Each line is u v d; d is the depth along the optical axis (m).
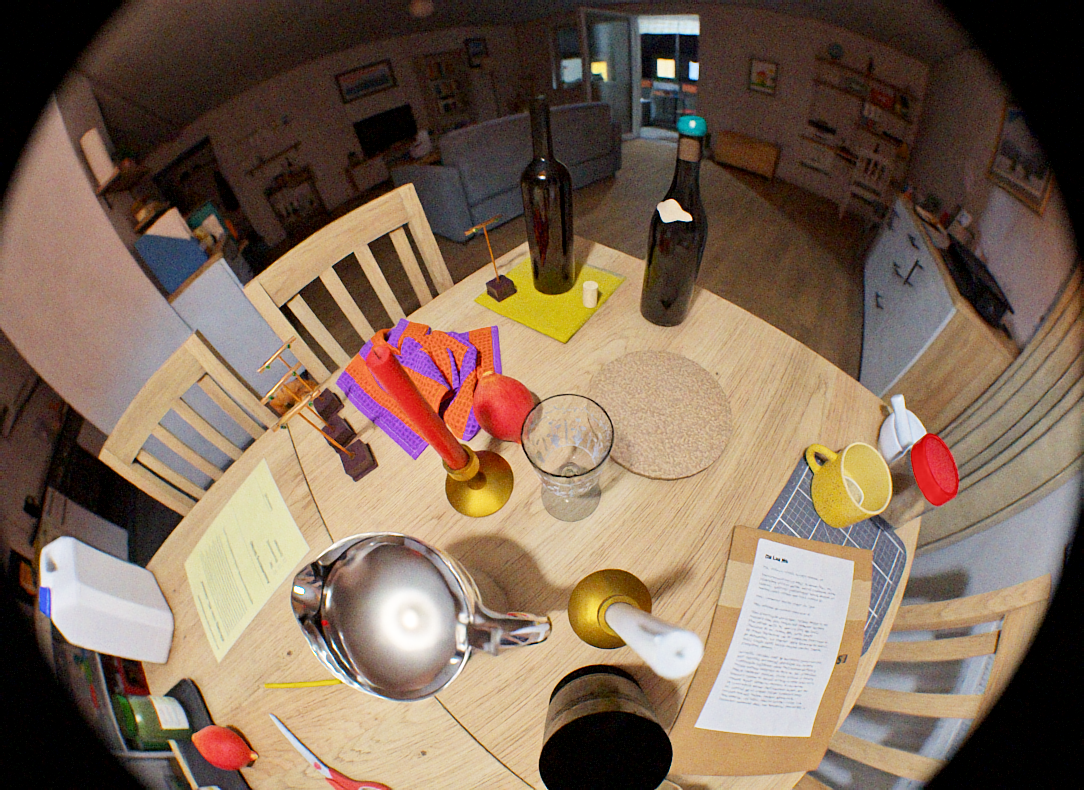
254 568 0.292
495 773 0.153
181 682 0.137
